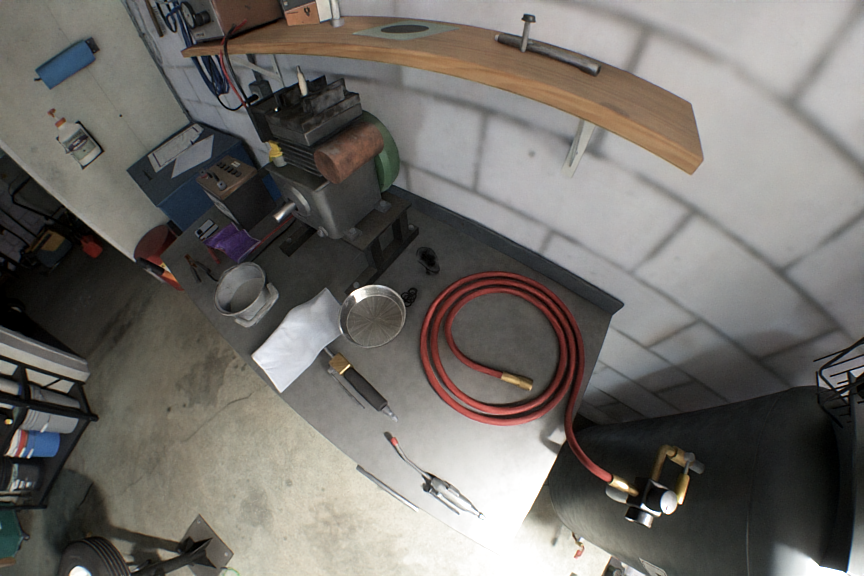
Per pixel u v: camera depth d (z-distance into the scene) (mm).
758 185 255
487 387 550
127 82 794
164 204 830
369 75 486
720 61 188
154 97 969
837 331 268
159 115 1054
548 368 572
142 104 932
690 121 206
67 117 619
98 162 875
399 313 605
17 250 1607
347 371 524
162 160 956
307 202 466
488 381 556
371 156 420
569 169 433
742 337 439
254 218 712
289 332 566
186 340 1427
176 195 860
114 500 911
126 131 934
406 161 652
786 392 323
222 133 1032
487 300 642
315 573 942
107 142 869
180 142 1026
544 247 628
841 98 115
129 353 1344
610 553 606
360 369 556
